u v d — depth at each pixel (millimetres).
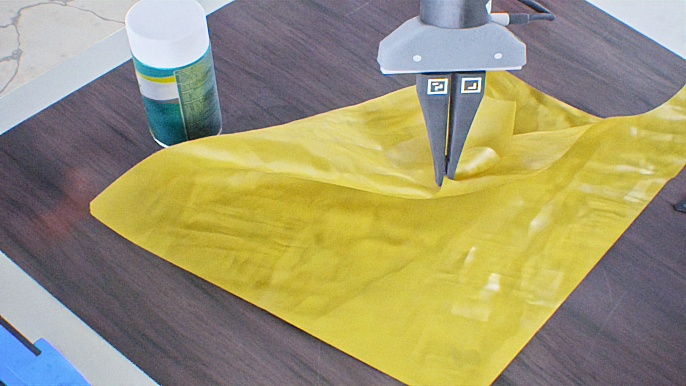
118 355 1072
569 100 1228
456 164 1053
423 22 982
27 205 1155
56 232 1139
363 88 1234
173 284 1110
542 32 1277
